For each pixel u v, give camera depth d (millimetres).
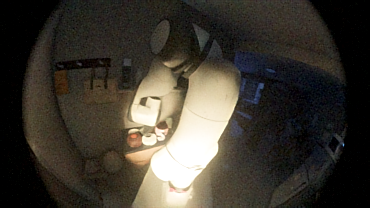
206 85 139
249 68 3054
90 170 433
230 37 1204
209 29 919
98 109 579
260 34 766
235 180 1096
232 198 788
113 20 376
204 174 491
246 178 1101
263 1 259
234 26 856
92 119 560
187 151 187
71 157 333
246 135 2510
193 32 115
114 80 534
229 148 1913
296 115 2209
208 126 157
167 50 123
